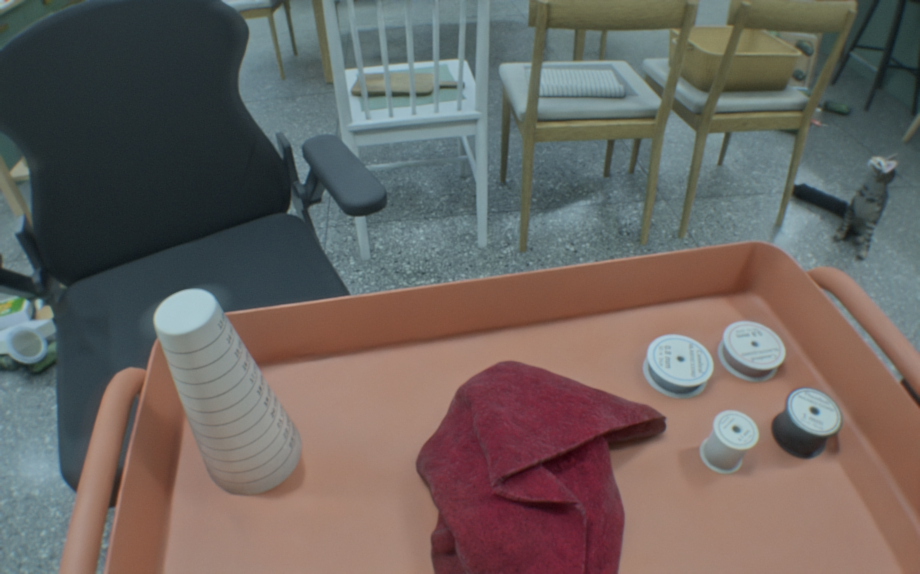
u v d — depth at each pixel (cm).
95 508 30.6
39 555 105.6
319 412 45.7
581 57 292.5
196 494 40.1
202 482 40.9
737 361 45.7
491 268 172.1
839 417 38.3
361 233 171.6
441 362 49.2
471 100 158.9
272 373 49.0
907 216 184.9
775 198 195.5
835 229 180.1
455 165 219.9
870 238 164.0
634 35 339.9
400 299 47.4
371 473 41.3
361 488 40.4
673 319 51.7
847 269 164.0
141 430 37.8
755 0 127.1
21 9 228.5
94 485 31.5
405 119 151.6
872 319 39.1
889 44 234.5
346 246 183.7
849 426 41.1
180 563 36.0
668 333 50.4
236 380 34.8
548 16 128.3
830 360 43.7
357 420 45.0
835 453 39.4
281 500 39.7
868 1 274.9
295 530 37.9
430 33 350.7
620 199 197.7
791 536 34.9
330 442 43.5
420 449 41.0
